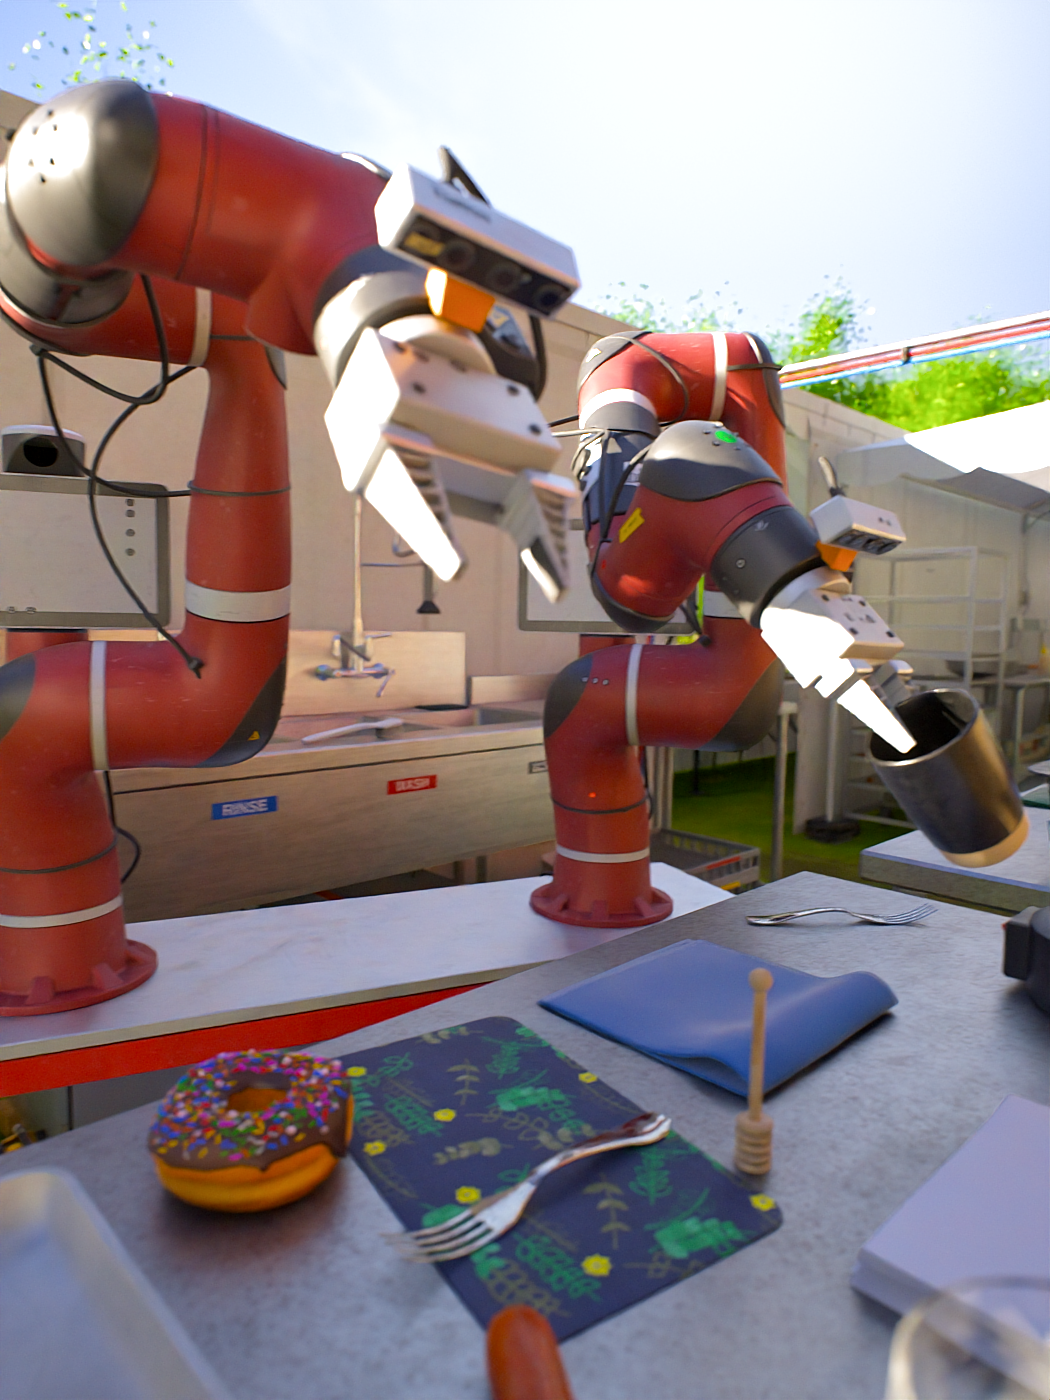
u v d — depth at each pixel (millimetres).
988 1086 569
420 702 3008
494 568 3339
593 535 864
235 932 1165
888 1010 682
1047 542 7792
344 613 2905
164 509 987
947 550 4593
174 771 1783
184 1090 467
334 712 2779
